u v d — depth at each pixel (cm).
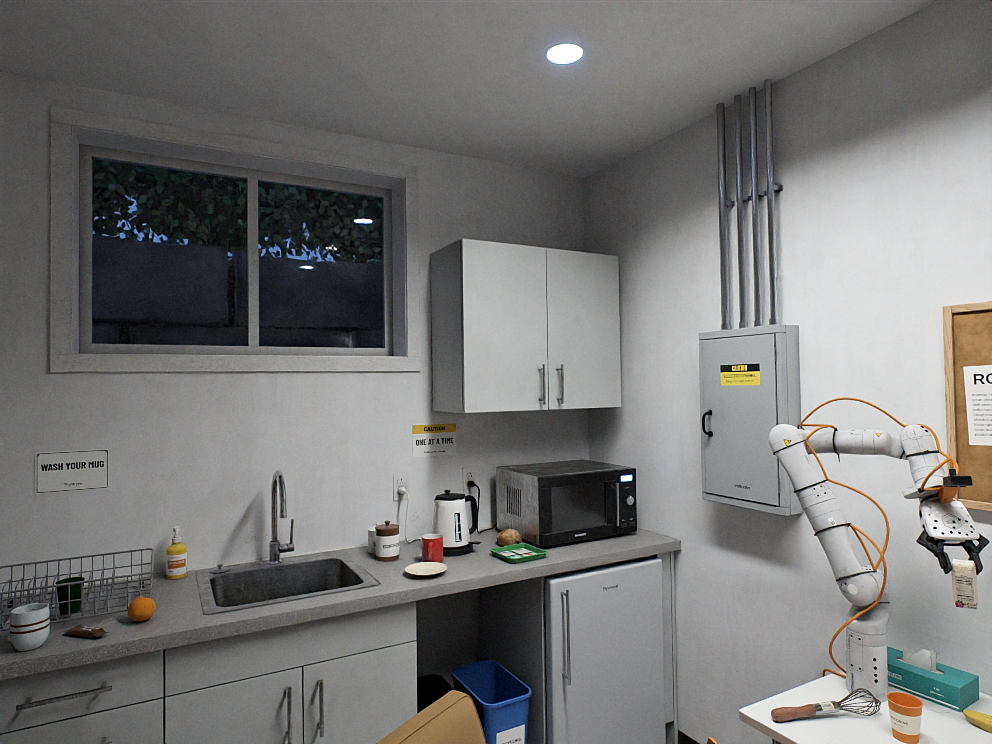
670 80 216.5
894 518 183.9
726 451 225.8
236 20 177.4
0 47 189.5
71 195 210.8
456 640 276.1
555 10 174.9
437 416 274.7
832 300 200.6
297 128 248.9
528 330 260.0
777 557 218.7
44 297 207.3
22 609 161.6
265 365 239.3
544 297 264.3
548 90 222.5
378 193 281.1
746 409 218.1
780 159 217.3
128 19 176.2
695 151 251.7
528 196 301.0
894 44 183.6
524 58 200.4
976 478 164.2
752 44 194.2
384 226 282.0
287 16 175.9
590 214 312.9
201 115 232.0
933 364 174.5
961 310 166.5
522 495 258.9
